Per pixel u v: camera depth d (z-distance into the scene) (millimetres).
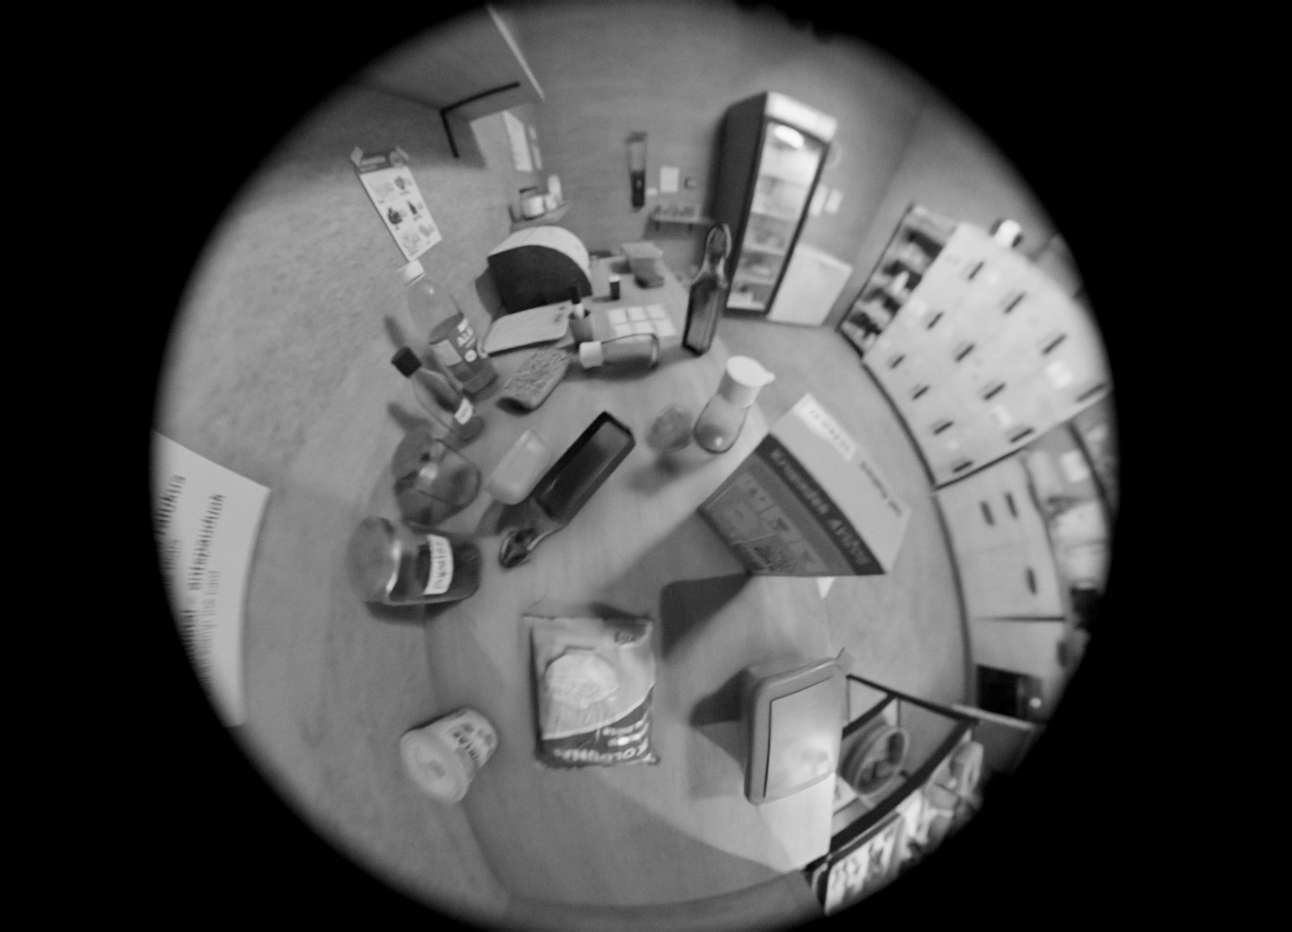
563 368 380
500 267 402
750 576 249
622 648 198
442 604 232
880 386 1597
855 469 104
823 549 120
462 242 330
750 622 225
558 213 606
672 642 221
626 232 1529
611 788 128
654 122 627
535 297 508
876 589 892
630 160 919
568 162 872
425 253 232
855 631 809
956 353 682
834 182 791
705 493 298
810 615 219
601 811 107
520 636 223
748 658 205
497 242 494
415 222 178
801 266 1356
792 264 1357
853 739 281
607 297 537
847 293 1638
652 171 1015
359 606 130
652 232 1547
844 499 97
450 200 237
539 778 129
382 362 202
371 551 122
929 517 1027
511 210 541
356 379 162
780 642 209
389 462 222
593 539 277
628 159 910
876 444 1337
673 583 252
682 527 280
